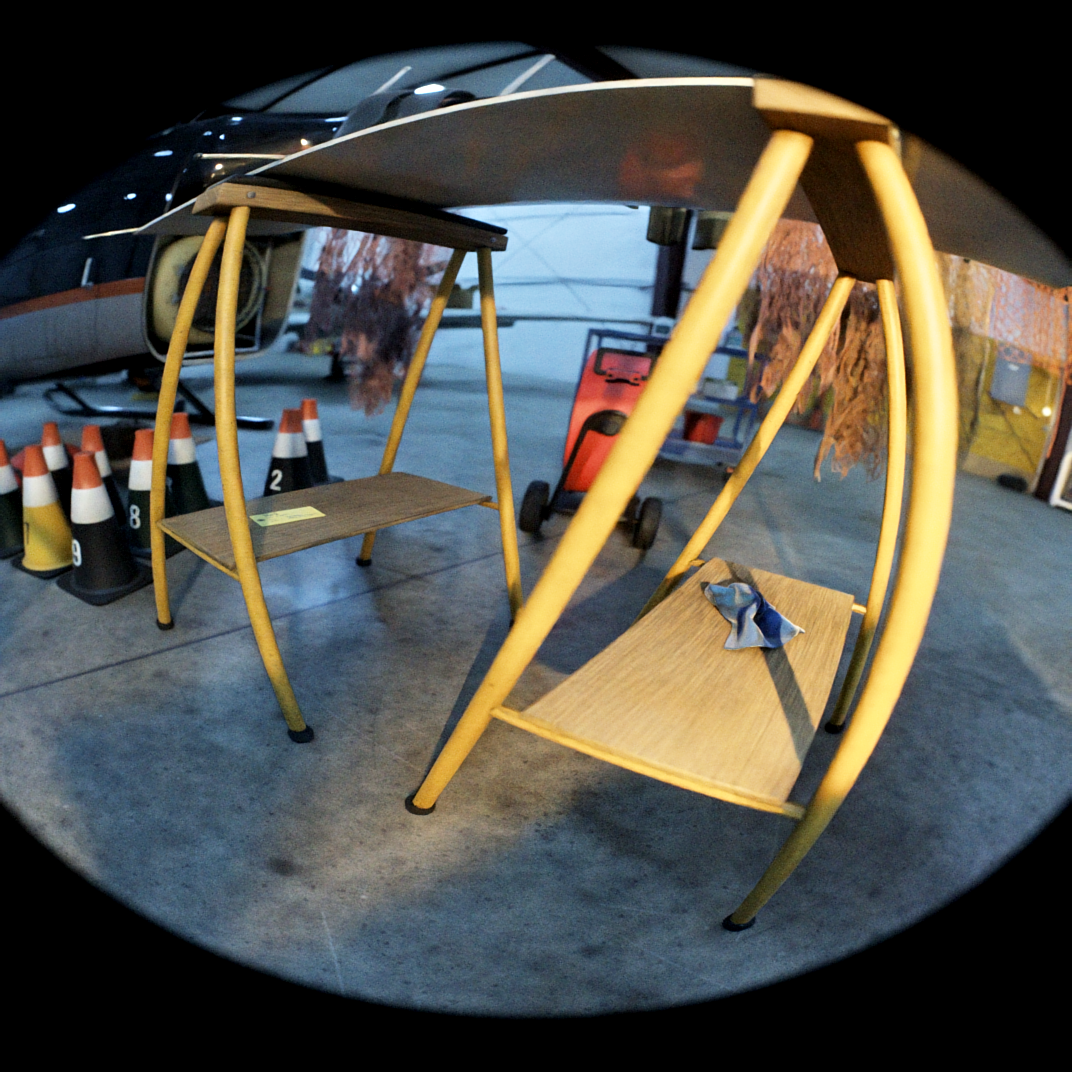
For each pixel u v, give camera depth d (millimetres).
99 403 4057
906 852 567
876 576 803
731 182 483
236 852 518
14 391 5105
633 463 375
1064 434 4619
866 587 1697
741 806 729
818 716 517
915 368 263
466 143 447
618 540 1889
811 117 192
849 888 509
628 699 538
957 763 788
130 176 1051
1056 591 1850
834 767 356
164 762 653
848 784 352
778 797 393
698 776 425
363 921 446
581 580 1545
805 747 465
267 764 716
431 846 611
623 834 668
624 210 7819
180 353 696
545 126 382
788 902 501
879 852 580
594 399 1684
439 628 1214
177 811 560
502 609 1335
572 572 425
